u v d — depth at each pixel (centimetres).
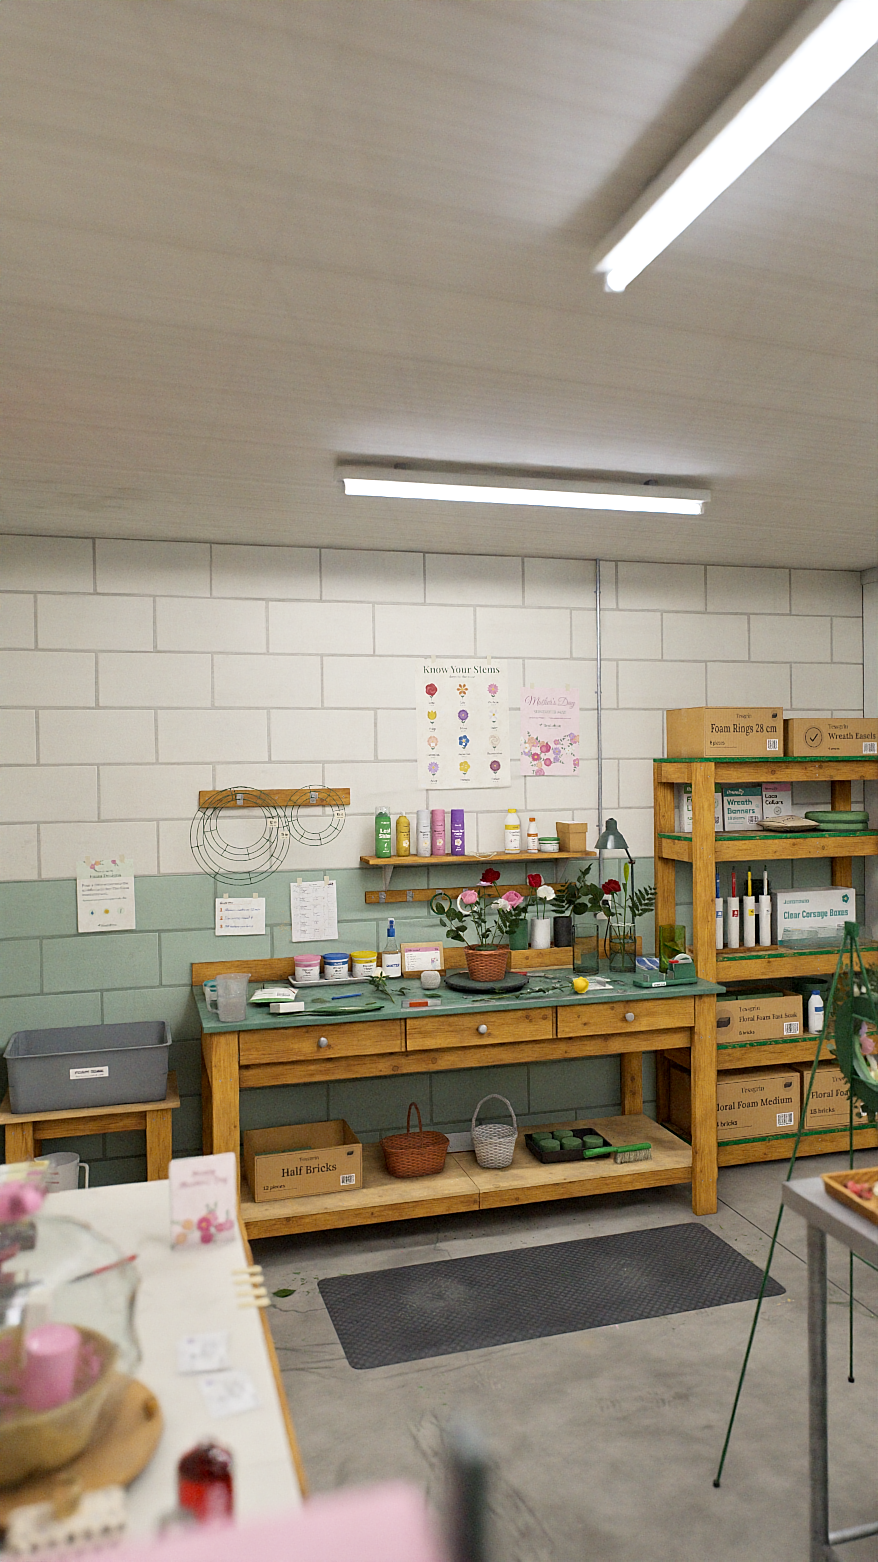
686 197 162.5
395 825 467.6
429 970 454.9
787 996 483.8
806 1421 295.2
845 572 528.5
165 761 441.0
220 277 204.2
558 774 487.0
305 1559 46.7
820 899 505.1
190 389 264.5
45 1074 389.6
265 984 443.9
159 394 267.8
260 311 219.6
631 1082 491.8
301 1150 425.8
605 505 351.1
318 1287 373.8
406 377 258.1
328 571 458.6
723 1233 413.2
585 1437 289.4
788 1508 261.0
